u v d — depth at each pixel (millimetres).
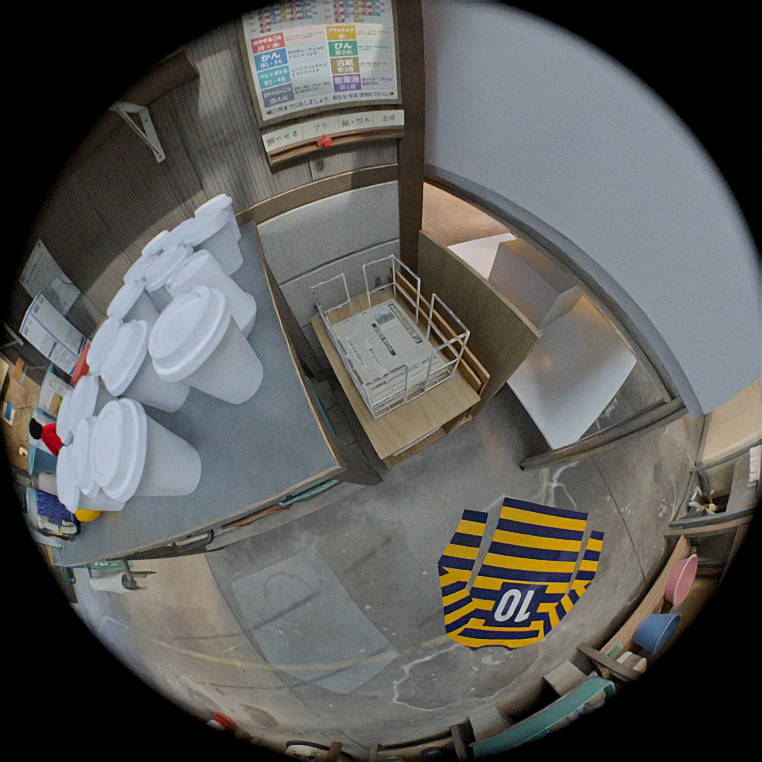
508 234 1311
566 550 680
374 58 166
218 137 205
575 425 728
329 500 765
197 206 299
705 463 523
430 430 561
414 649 542
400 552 775
